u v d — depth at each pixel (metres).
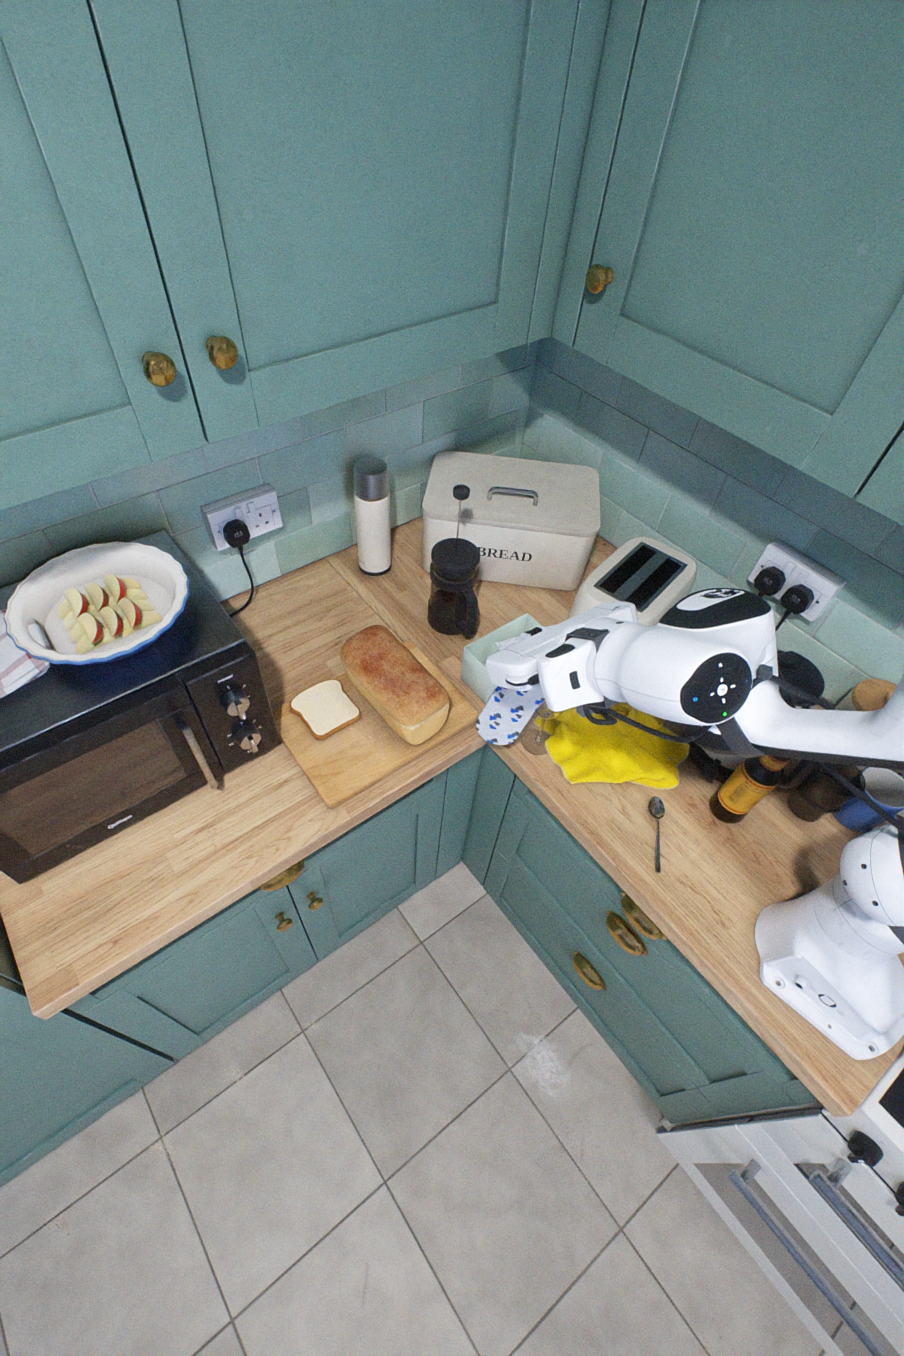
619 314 0.870
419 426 1.367
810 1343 1.326
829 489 1.053
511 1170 1.491
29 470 0.662
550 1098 1.583
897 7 0.532
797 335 0.708
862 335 0.658
